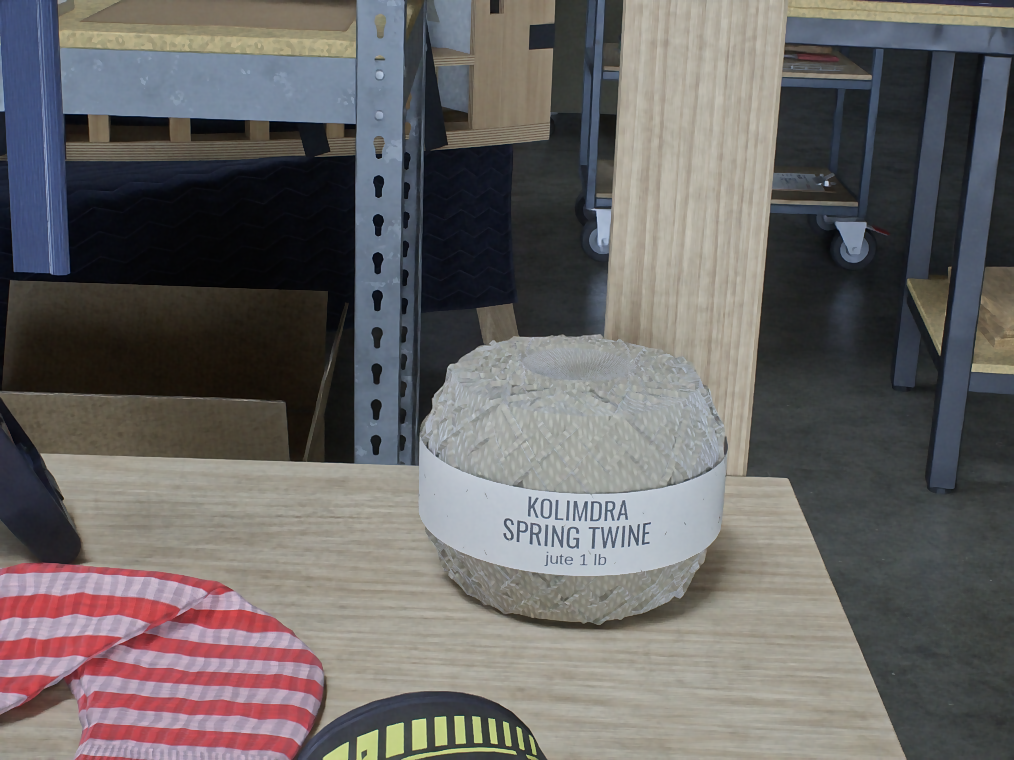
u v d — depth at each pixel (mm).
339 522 657
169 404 1719
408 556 630
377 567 619
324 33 1605
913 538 2881
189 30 1590
